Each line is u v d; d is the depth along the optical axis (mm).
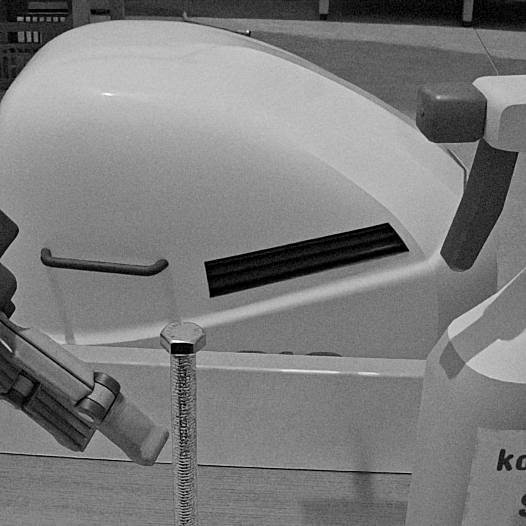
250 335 1744
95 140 1628
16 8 3231
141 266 1670
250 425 612
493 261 1831
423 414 456
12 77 3074
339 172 1654
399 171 1732
